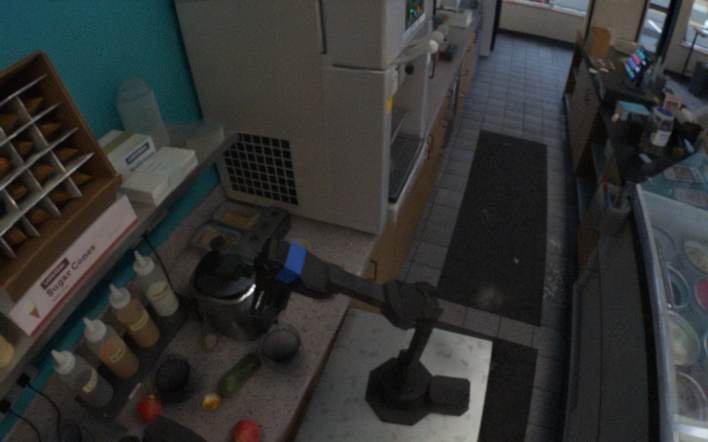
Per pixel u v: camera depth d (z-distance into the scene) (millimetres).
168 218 1306
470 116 3764
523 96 4084
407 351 960
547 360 1938
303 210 1411
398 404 1023
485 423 1746
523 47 5312
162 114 1146
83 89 860
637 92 2280
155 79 1074
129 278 1196
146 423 935
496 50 5179
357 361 1177
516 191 2913
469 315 2187
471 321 2158
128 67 968
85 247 696
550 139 3434
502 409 1783
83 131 633
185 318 1088
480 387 1083
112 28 874
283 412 972
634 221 1418
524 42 5493
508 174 3068
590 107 2649
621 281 1445
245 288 992
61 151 643
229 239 1366
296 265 652
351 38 900
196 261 1360
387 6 818
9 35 631
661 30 4565
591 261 1914
